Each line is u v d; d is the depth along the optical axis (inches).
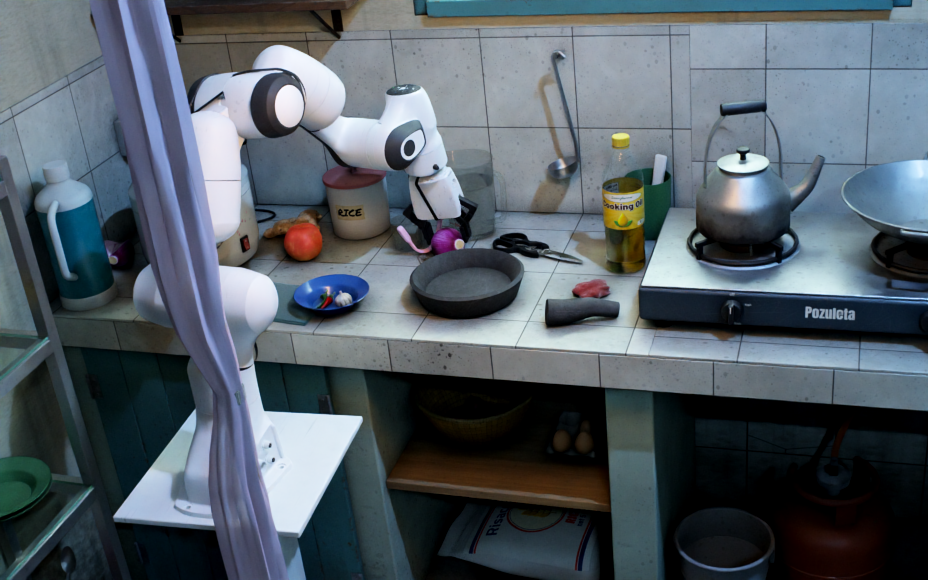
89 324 96.53
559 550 103.23
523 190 104.61
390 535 99.49
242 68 107.32
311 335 90.13
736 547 98.88
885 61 90.09
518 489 94.81
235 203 75.44
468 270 94.55
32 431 98.19
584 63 97.47
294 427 86.54
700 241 85.35
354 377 92.54
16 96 94.09
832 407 105.71
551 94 99.61
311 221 106.32
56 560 102.02
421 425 104.39
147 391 99.02
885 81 90.79
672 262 86.01
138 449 102.63
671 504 97.83
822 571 95.14
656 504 89.74
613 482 89.79
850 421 101.29
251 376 78.95
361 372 92.11
